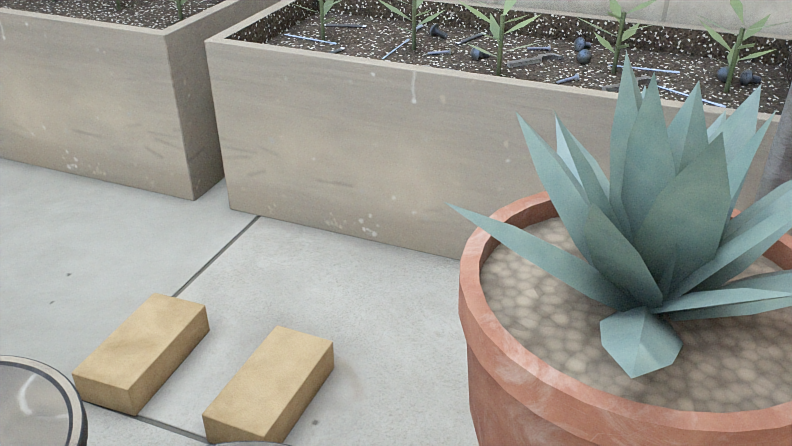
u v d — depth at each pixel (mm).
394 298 1440
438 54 1612
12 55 1736
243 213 1715
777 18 1551
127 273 1510
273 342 1236
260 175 1638
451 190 1466
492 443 787
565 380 643
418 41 1688
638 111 723
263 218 1696
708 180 605
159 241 1613
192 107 1677
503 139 1363
